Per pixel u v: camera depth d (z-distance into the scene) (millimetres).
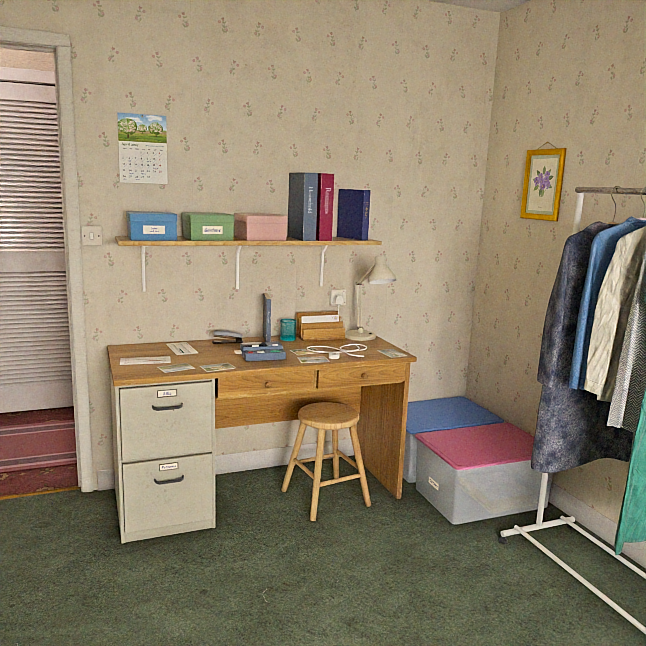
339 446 3462
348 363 2733
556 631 2159
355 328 3352
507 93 3231
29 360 3918
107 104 2664
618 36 2559
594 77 2687
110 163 2721
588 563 2564
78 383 2867
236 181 2941
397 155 3217
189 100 2783
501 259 3343
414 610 2240
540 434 2403
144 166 2771
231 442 3231
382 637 2100
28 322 3856
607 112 2631
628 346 1989
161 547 2567
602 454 2568
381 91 3108
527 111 3095
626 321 2100
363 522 2813
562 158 2867
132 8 2618
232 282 3043
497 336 3408
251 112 2895
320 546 2615
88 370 2882
